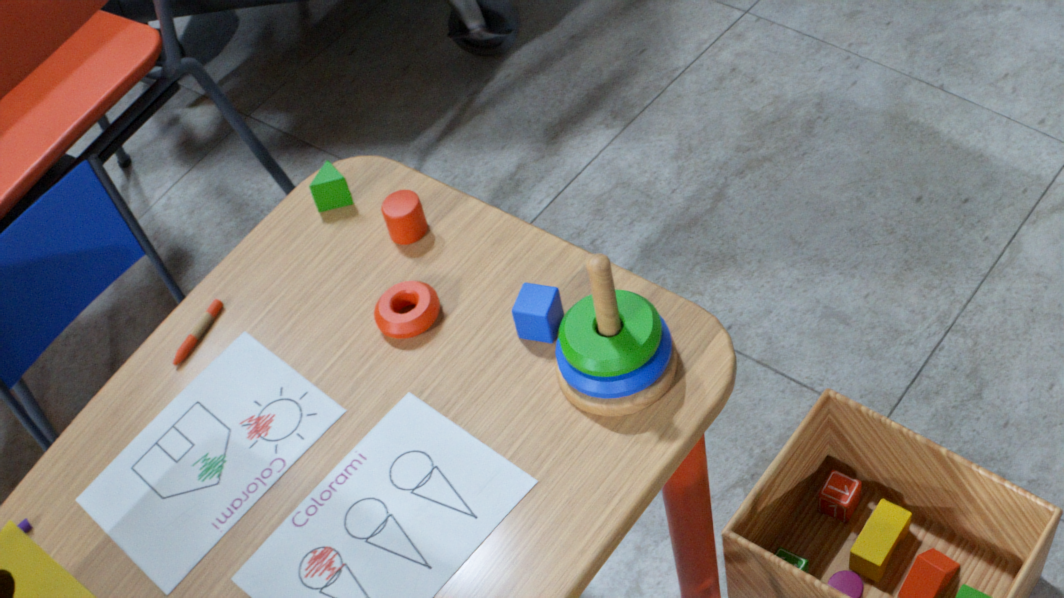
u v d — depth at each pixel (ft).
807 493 4.959
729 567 4.520
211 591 2.963
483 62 6.216
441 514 3.082
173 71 4.268
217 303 3.368
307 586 2.976
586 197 5.738
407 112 6.028
